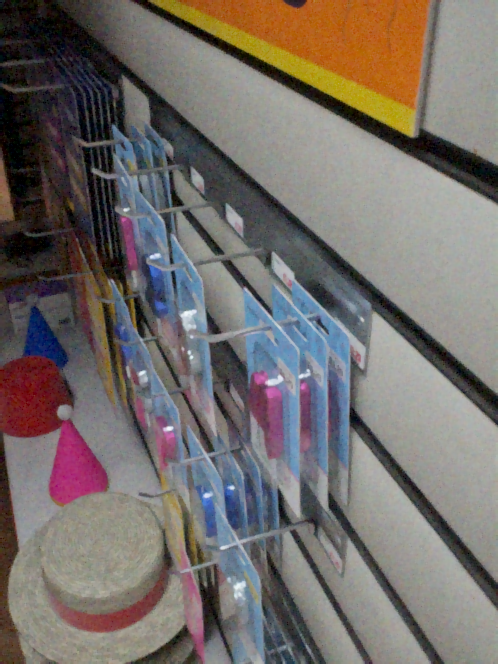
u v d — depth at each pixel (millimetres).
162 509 1117
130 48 860
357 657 560
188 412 979
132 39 841
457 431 361
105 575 923
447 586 403
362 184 400
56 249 1620
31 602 974
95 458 1307
